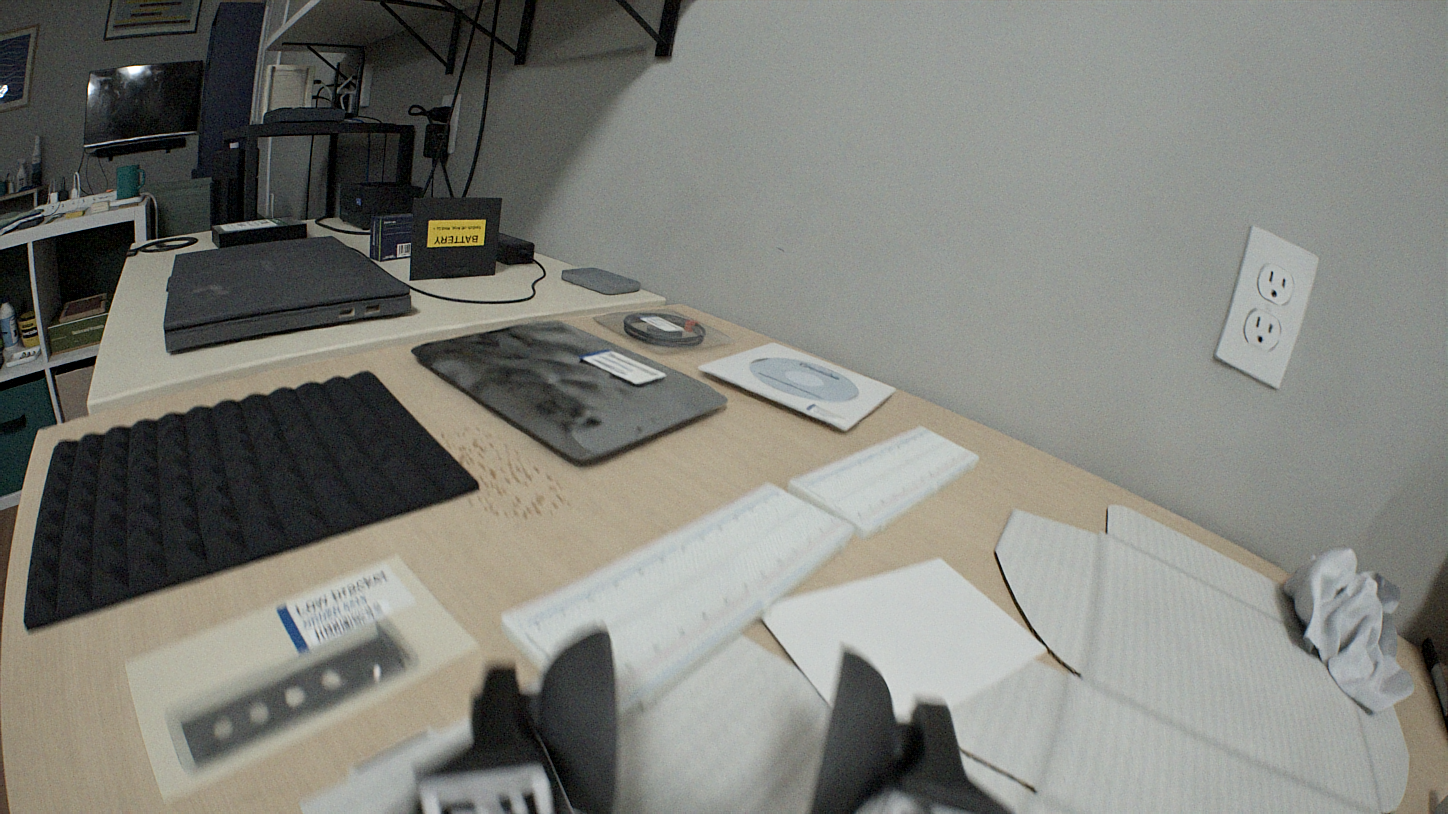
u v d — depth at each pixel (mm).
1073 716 173
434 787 58
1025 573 263
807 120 515
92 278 1102
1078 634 219
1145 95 315
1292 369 281
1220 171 291
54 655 96
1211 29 254
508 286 611
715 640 187
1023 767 151
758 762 152
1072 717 172
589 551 237
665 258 668
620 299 630
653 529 260
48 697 82
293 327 387
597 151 701
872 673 94
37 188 1692
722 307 632
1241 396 317
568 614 185
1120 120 336
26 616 95
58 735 75
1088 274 388
